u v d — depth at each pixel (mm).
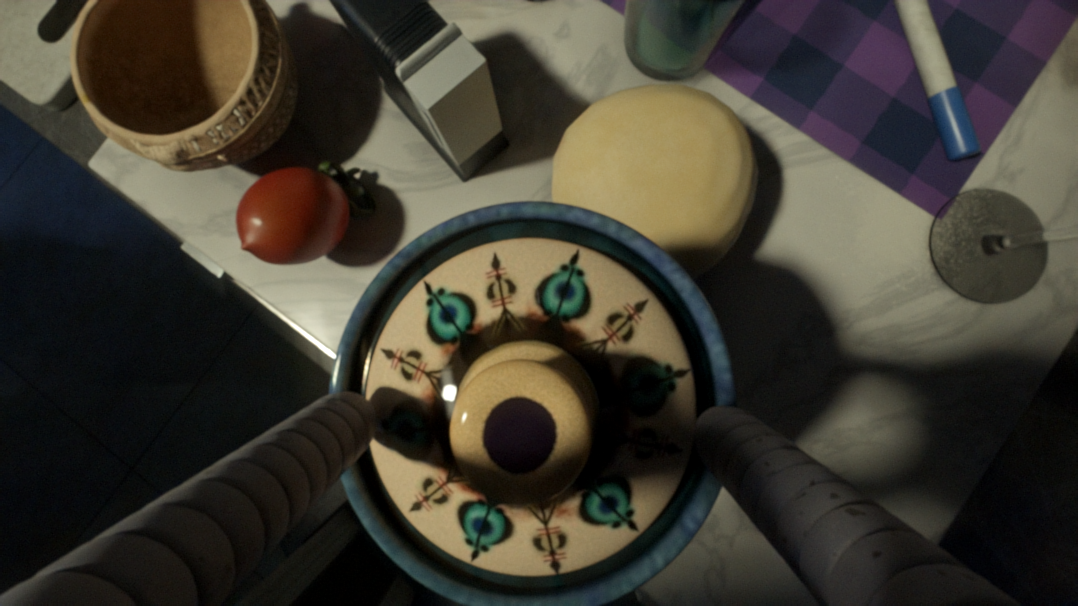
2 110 1323
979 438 270
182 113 286
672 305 122
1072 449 296
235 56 290
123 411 1230
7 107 346
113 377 1239
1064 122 286
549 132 297
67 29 348
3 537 1209
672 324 115
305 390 1218
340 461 84
